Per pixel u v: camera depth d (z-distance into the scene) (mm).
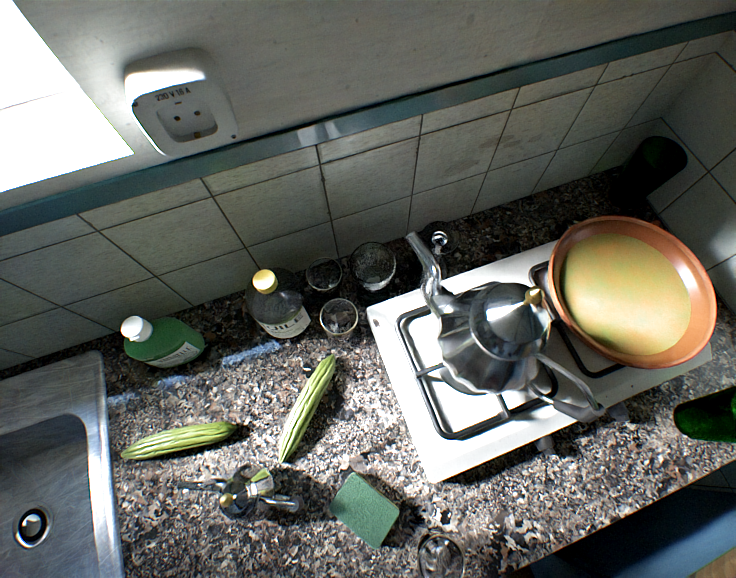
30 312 607
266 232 650
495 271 738
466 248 835
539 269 740
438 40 451
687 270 653
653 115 772
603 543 938
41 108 466
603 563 845
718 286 788
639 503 638
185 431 653
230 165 495
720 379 720
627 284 653
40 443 775
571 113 664
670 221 847
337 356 741
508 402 641
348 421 693
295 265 785
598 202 883
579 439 679
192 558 608
